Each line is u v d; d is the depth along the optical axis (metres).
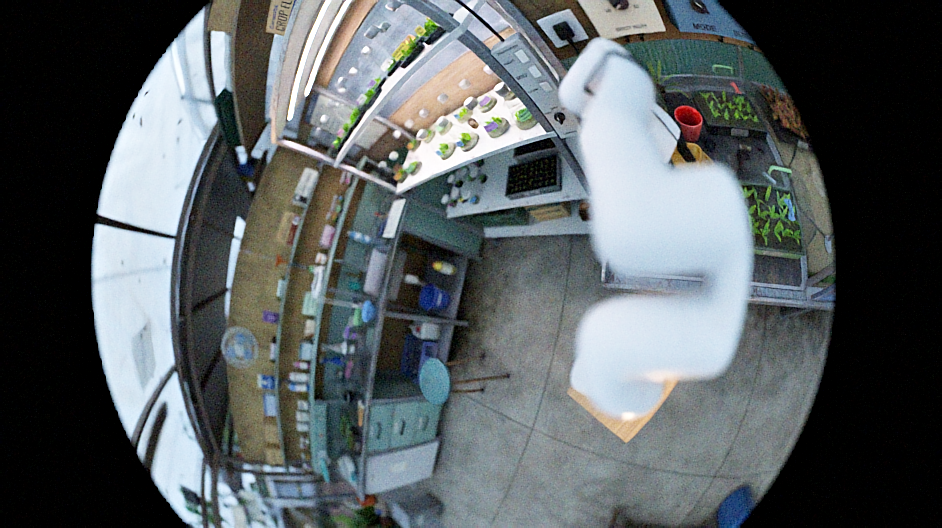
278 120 0.638
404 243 2.172
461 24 0.299
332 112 1.116
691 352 0.119
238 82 0.375
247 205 2.746
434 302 1.879
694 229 0.095
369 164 1.849
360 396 1.455
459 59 0.727
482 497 1.417
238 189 1.990
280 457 1.150
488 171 1.394
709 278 0.121
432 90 0.949
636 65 0.126
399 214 1.538
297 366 1.453
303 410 1.558
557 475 1.111
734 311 0.085
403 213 1.525
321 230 1.700
